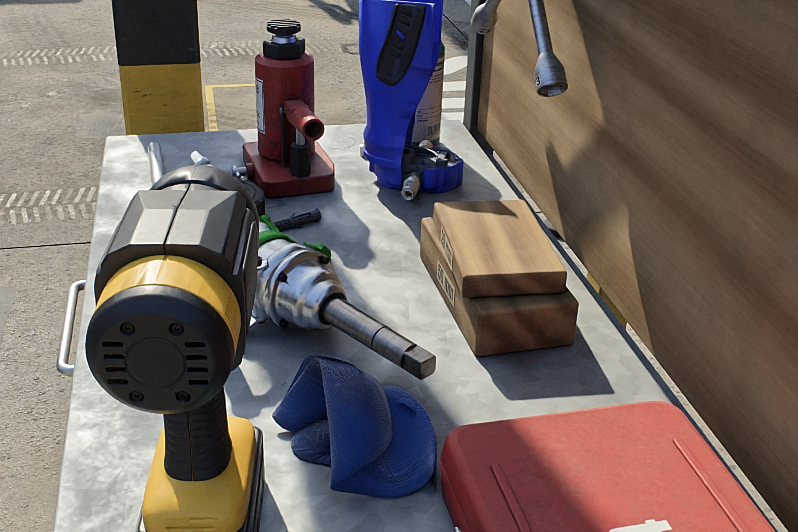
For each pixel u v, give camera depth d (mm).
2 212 2891
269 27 1153
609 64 943
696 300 810
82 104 3738
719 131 754
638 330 925
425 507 716
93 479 729
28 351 2255
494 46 1294
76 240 2749
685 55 796
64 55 4289
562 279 891
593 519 623
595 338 927
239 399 824
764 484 726
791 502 692
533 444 688
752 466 741
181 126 1468
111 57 4281
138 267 514
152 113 1448
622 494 645
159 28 1389
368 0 1098
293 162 1173
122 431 780
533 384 857
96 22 4785
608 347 913
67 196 3004
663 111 842
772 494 716
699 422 2104
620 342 922
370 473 725
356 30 4792
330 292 865
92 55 4300
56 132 3473
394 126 1158
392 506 715
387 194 1200
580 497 641
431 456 732
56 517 692
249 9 5091
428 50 1105
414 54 1110
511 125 1250
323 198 1184
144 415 799
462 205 1005
